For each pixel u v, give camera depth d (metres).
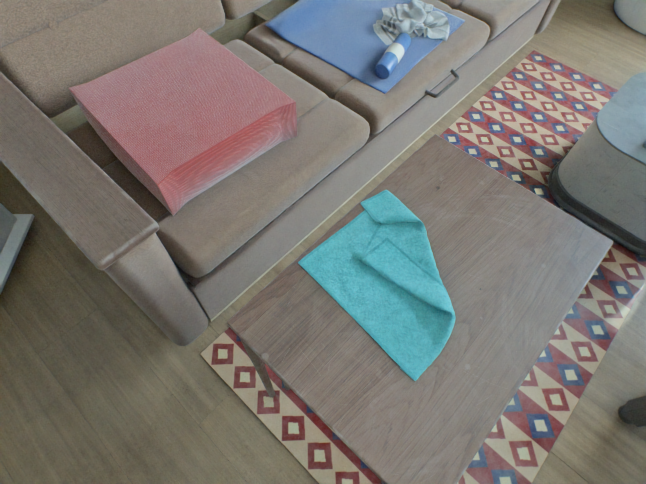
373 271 0.666
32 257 1.307
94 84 0.975
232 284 1.110
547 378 1.136
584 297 1.265
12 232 1.286
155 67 1.012
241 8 1.270
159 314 0.895
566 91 1.767
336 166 1.084
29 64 0.953
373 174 1.411
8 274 1.222
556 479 1.014
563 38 1.976
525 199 0.751
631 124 1.237
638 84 1.335
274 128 0.972
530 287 0.659
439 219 0.725
